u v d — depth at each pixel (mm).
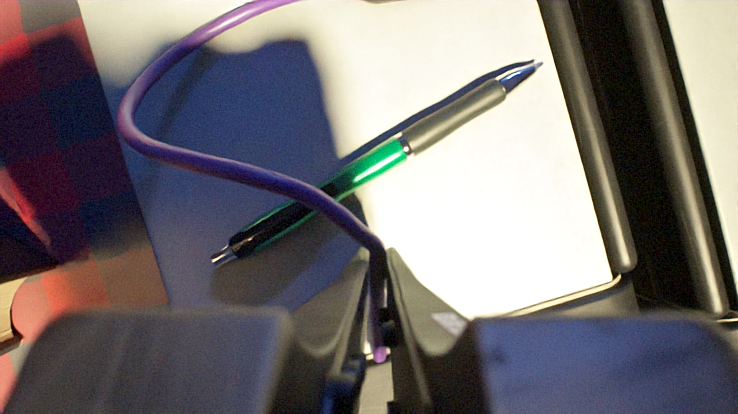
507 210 181
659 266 208
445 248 181
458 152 180
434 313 89
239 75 178
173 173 180
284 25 177
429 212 181
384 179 180
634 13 179
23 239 179
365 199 180
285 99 179
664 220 195
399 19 177
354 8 177
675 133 180
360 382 75
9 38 176
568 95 182
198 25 177
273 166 180
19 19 176
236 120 179
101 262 180
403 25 178
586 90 179
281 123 179
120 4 177
